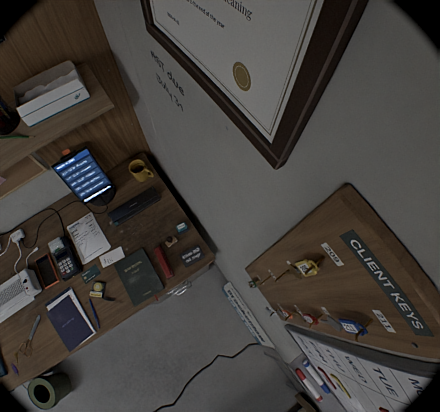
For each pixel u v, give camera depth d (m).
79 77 0.618
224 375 1.546
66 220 1.139
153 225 1.139
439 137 0.119
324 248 0.266
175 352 1.592
